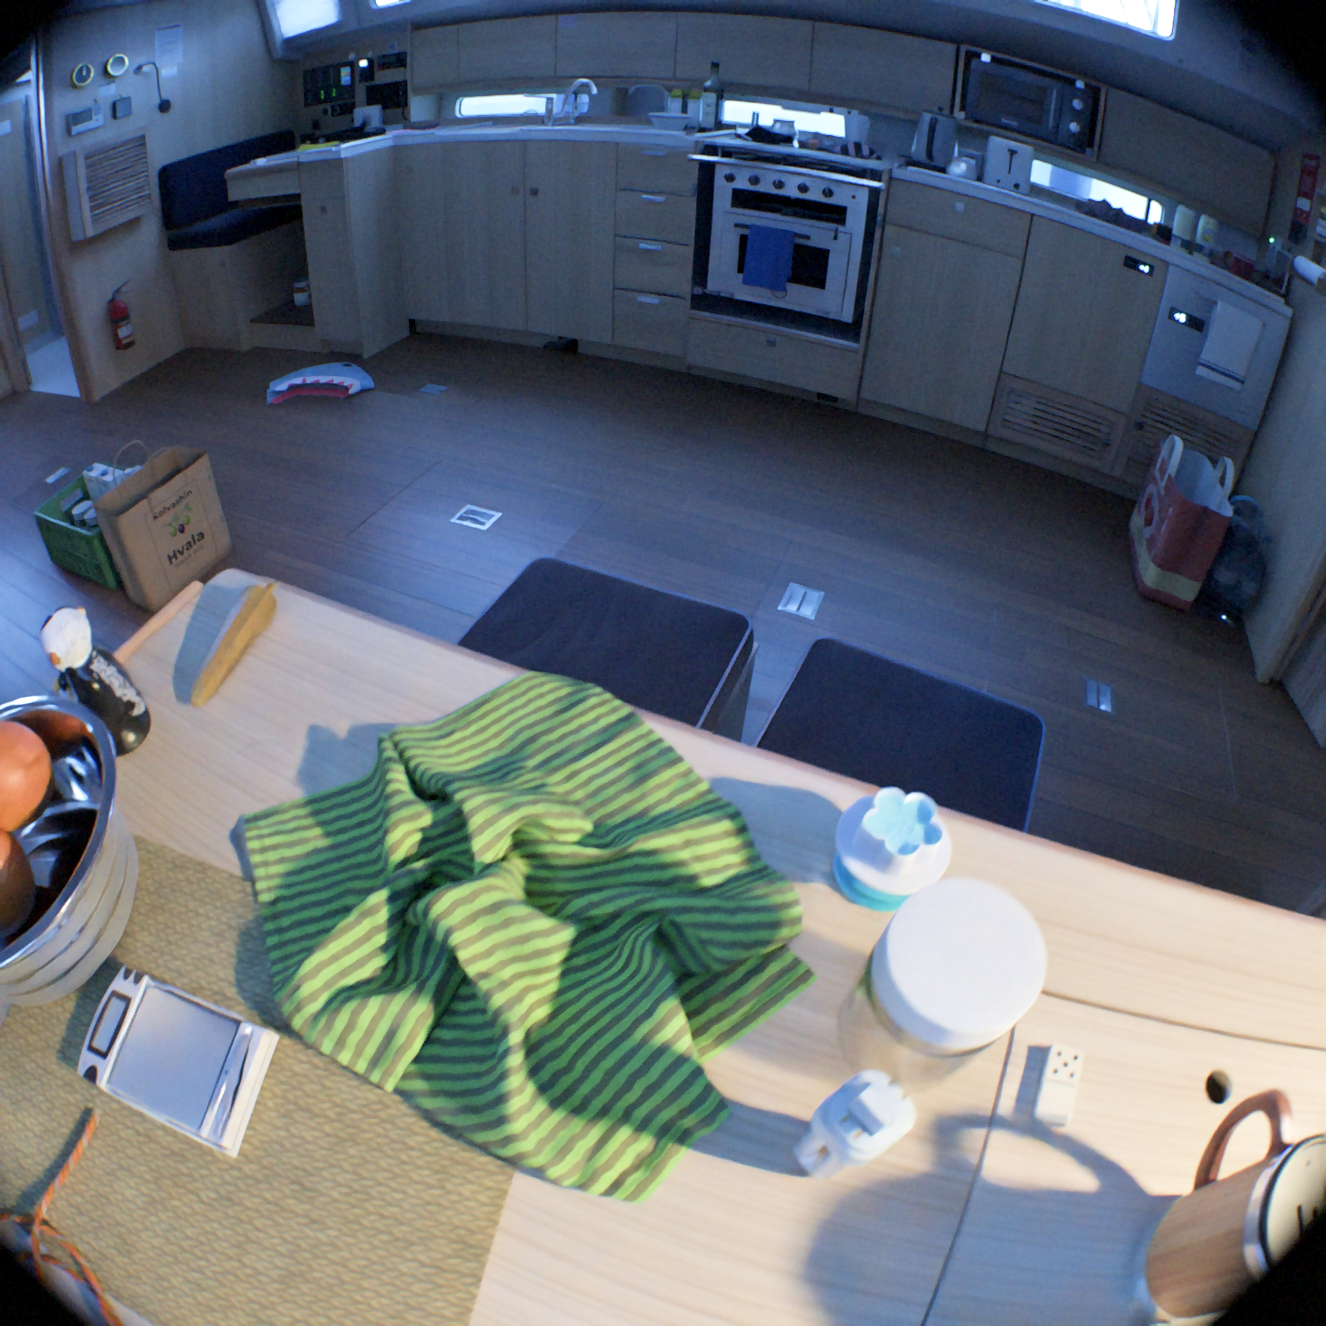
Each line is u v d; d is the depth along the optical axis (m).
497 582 1.855
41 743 0.398
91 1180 0.262
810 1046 0.375
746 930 0.402
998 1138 0.326
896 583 1.911
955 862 0.462
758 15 2.282
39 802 0.385
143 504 1.587
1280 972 0.375
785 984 0.401
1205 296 1.735
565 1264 0.283
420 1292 0.260
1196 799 1.405
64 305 2.498
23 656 1.598
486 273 2.790
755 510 2.124
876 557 1.989
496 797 0.434
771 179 2.170
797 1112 0.346
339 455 2.316
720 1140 0.336
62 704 0.409
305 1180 0.296
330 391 2.683
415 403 2.591
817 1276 0.277
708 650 1.053
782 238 2.246
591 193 2.429
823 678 1.024
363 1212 0.288
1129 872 0.450
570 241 2.581
